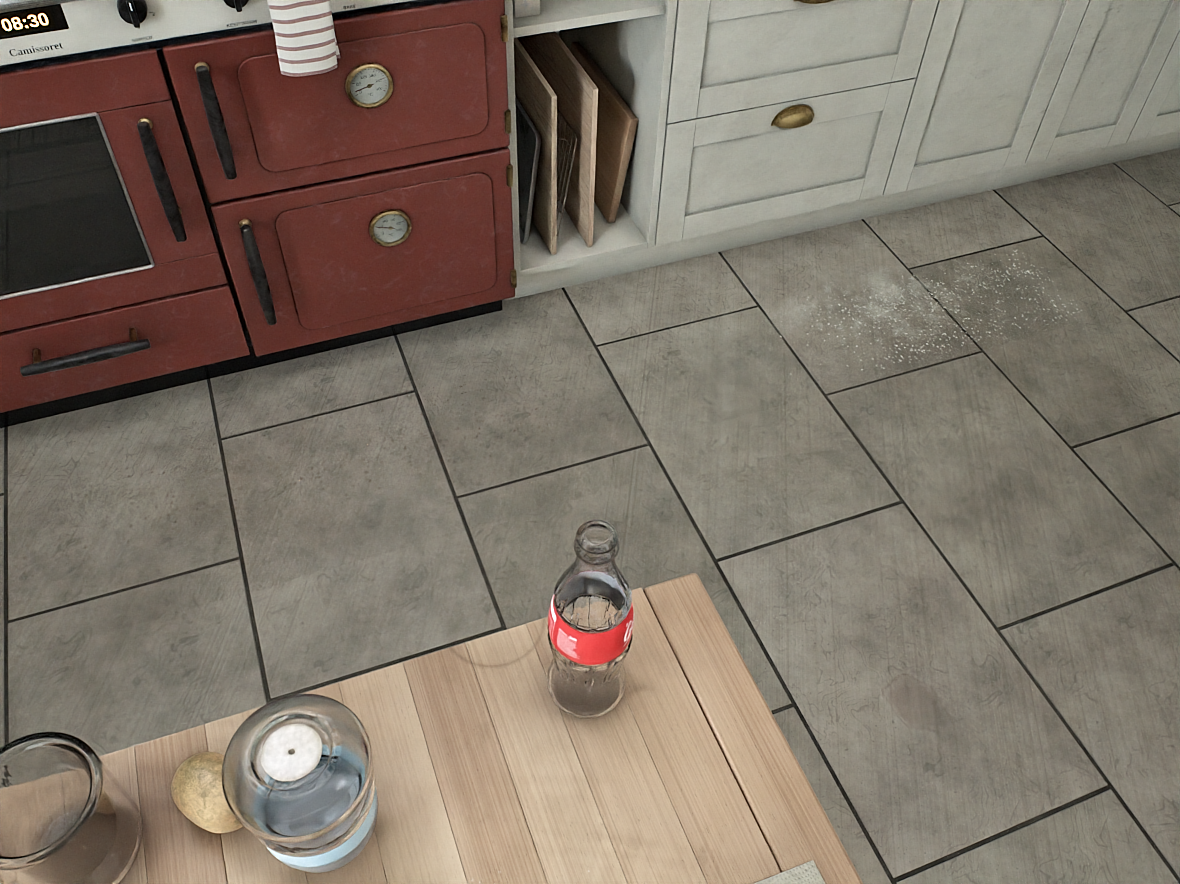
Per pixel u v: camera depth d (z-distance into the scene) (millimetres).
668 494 1934
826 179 2296
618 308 2289
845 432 2051
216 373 2108
